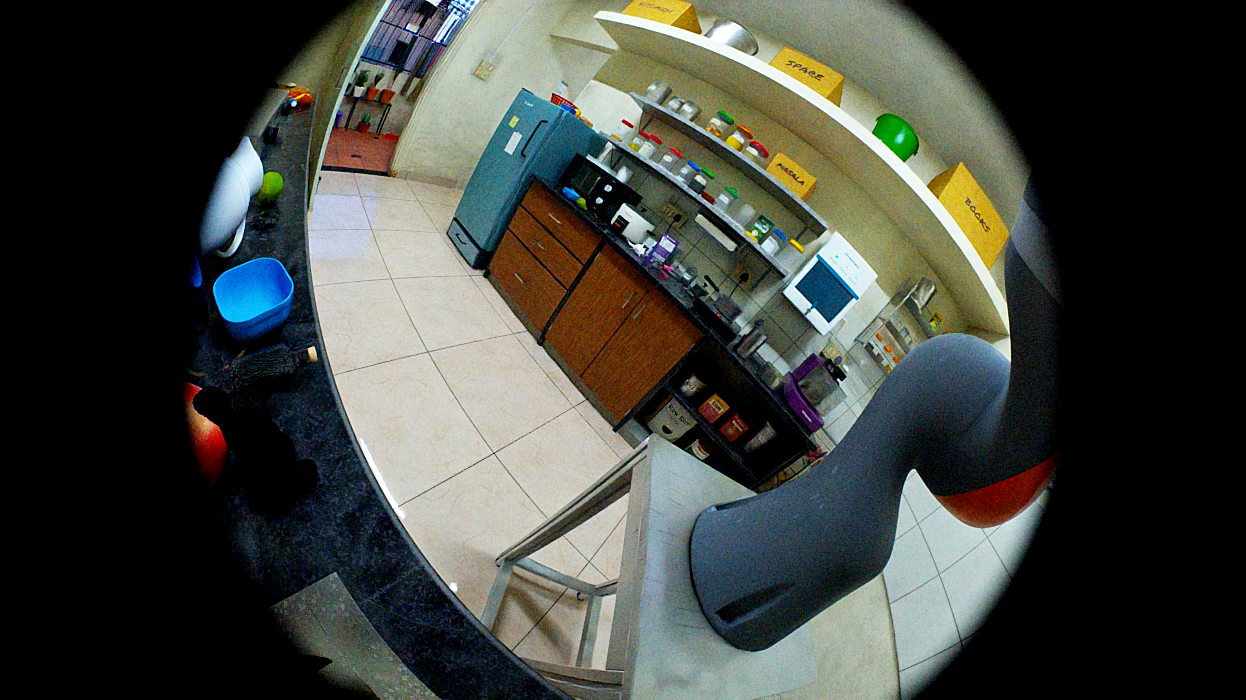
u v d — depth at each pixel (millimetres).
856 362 1529
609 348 1638
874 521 199
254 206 186
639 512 357
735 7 1101
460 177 2790
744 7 1052
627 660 185
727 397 1760
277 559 77
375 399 919
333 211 1291
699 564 297
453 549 763
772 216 1609
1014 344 90
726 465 1878
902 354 1375
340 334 945
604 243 1539
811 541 232
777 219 1600
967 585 312
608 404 1714
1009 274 87
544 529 617
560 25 1846
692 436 2112
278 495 93
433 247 1844
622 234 1648
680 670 186
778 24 1037
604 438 1660
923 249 1133
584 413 1707
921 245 1127
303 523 113
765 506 311
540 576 796
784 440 1545
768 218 1623
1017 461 83
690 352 1451
